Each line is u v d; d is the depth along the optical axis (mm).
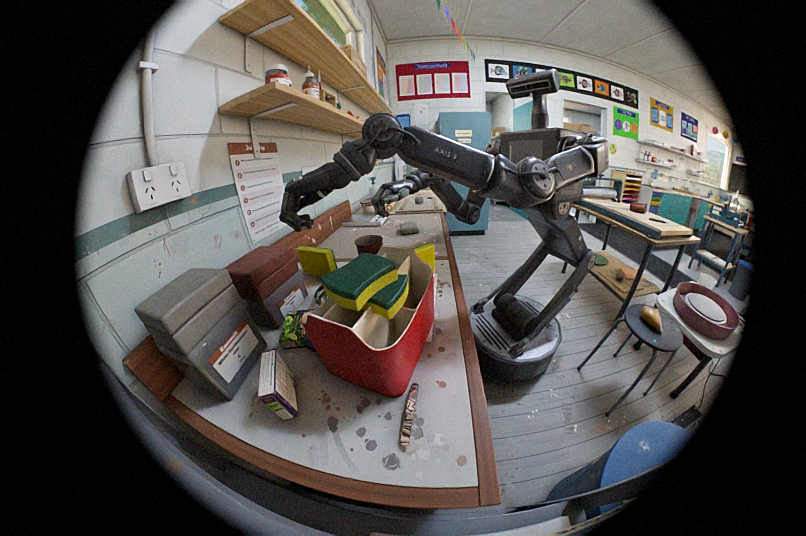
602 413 584
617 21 980
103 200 121
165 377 191
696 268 1290
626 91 2002
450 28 1906
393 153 331
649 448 185
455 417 225
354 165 295
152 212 223
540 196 328
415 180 584
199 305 208
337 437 200
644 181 2556
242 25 294
